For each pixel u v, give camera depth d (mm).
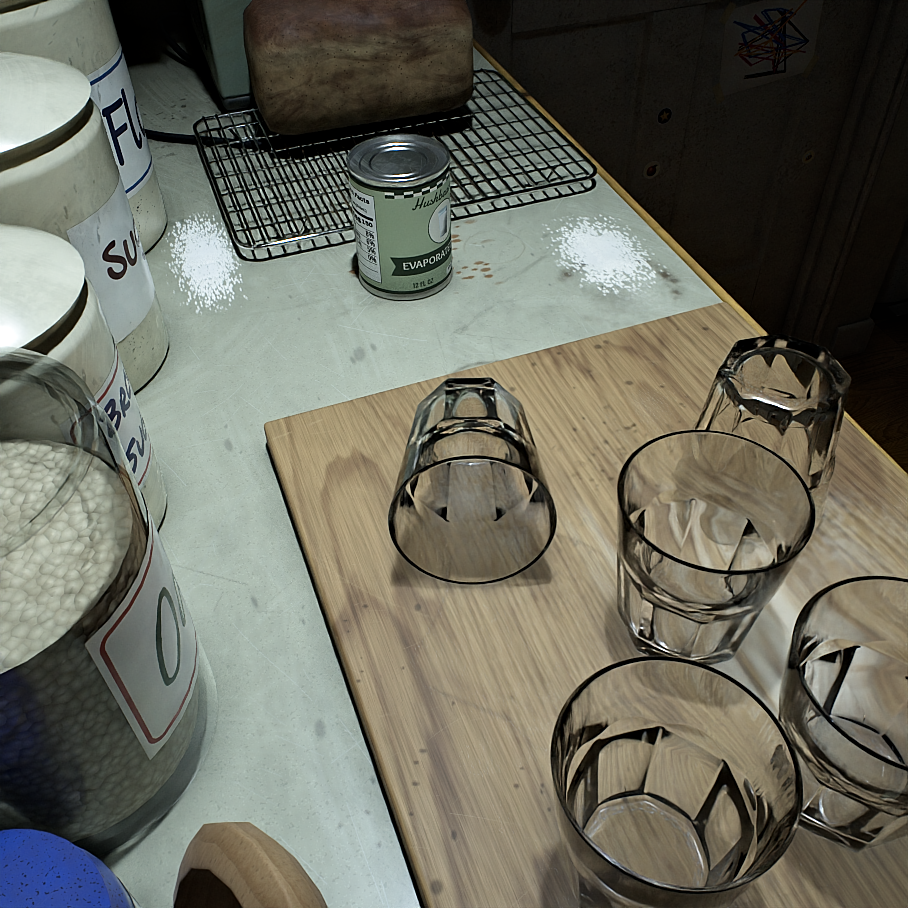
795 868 370
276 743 435
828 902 360
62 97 509
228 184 829
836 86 1659
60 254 439
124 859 398
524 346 650
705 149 1660
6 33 585
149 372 625
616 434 555
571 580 476
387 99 835
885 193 1769
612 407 572
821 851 375
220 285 713
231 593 499
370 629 457
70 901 297
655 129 1587
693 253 1826
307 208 795
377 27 791
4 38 586
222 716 446
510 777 400
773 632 451
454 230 765
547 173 832
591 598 468
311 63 793
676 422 561
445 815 389
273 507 544
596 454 543
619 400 577
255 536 528
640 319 670
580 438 553
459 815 388
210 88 982
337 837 403
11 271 415
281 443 555
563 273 715
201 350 654
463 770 403
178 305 695
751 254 1888
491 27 1363
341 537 500
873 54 1606
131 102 695
